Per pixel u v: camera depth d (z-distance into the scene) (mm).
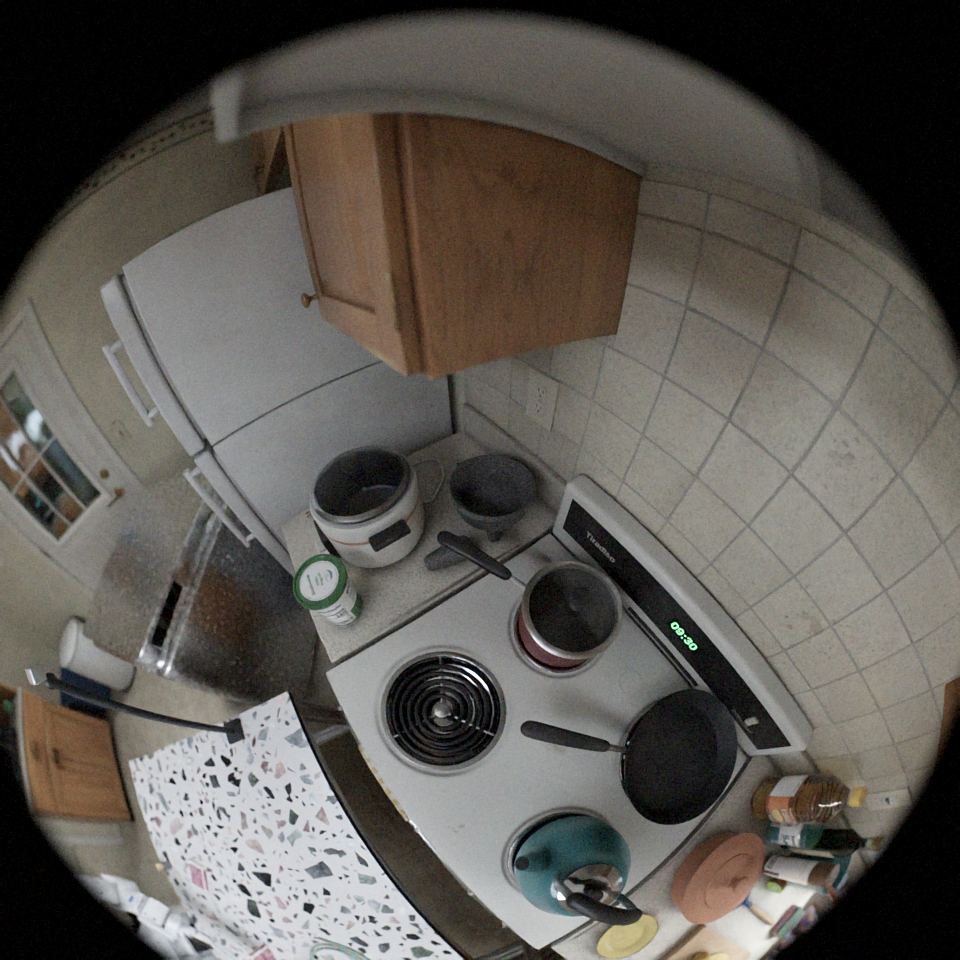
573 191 173
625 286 309
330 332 558
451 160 119
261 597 1031
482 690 526
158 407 399
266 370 527
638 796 372
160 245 188
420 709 541
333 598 502
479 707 508
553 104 69
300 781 502
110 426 719
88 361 467
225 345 427
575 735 413
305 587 516
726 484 343
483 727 486
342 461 562
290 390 598
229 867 302
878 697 126
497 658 572
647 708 486
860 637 174
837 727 199
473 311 245
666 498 459
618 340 379
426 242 173
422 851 871
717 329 242
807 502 232
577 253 240
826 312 109
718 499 366
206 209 435
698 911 144
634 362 380
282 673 1104
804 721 262
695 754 397
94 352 471
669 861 276
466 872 324
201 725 440
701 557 439
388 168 116
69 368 398
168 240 192
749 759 367
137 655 465
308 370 592
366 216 162
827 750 211
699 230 173
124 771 757
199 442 520
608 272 278
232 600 855
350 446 816
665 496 459
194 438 504
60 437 499
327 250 272
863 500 153
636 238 244
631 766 411
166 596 589
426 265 189
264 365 516
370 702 524
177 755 470
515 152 125
